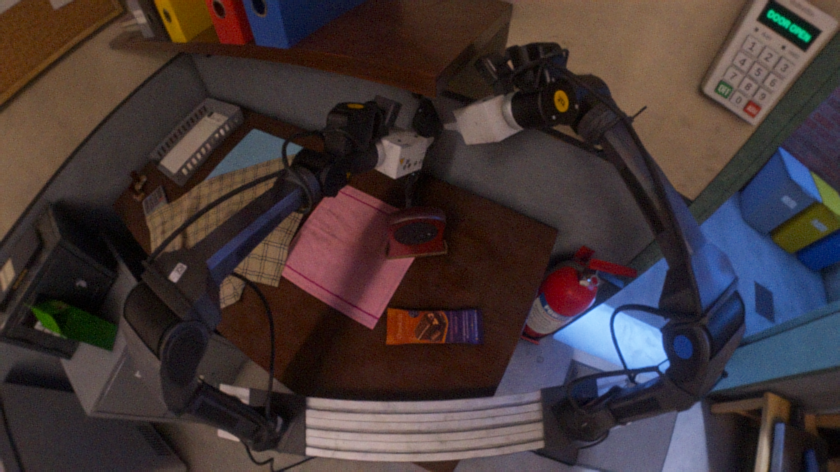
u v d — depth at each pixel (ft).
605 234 2.318
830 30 0.436
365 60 0.972
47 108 1.568
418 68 0.931
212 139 3.114
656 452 3.230
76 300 1.845
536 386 4.031
